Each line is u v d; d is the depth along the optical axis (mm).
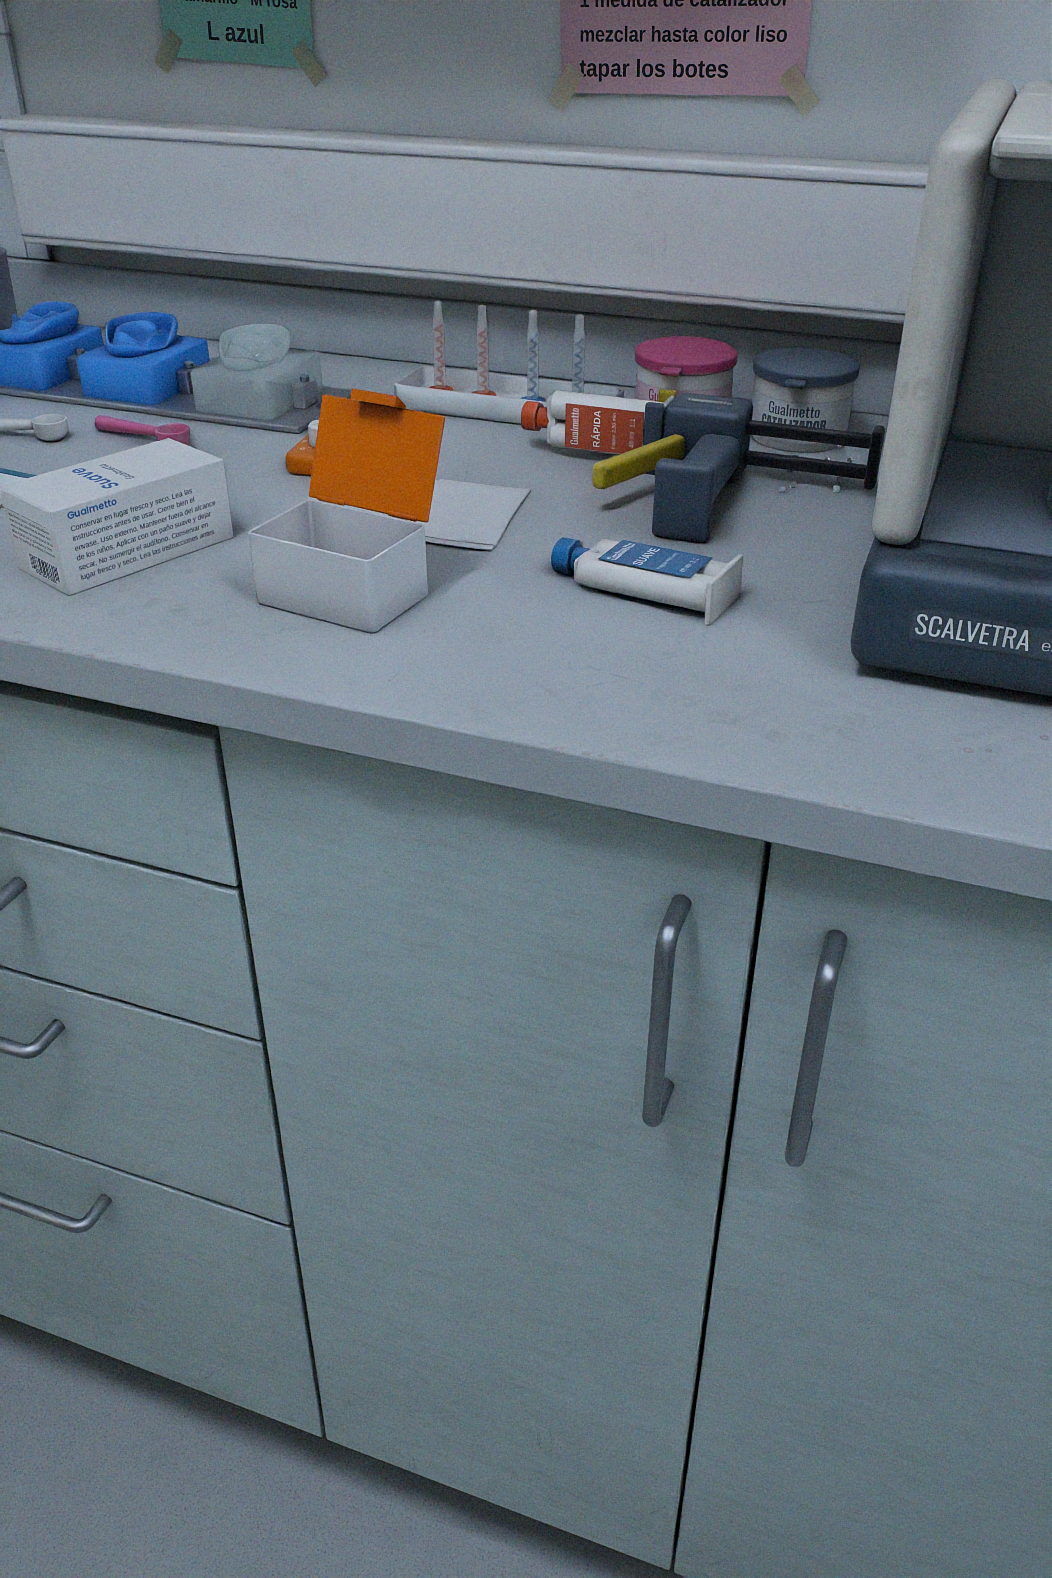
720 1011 724
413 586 777
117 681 732
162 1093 963
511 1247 911
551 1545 1186
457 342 1194
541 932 741
